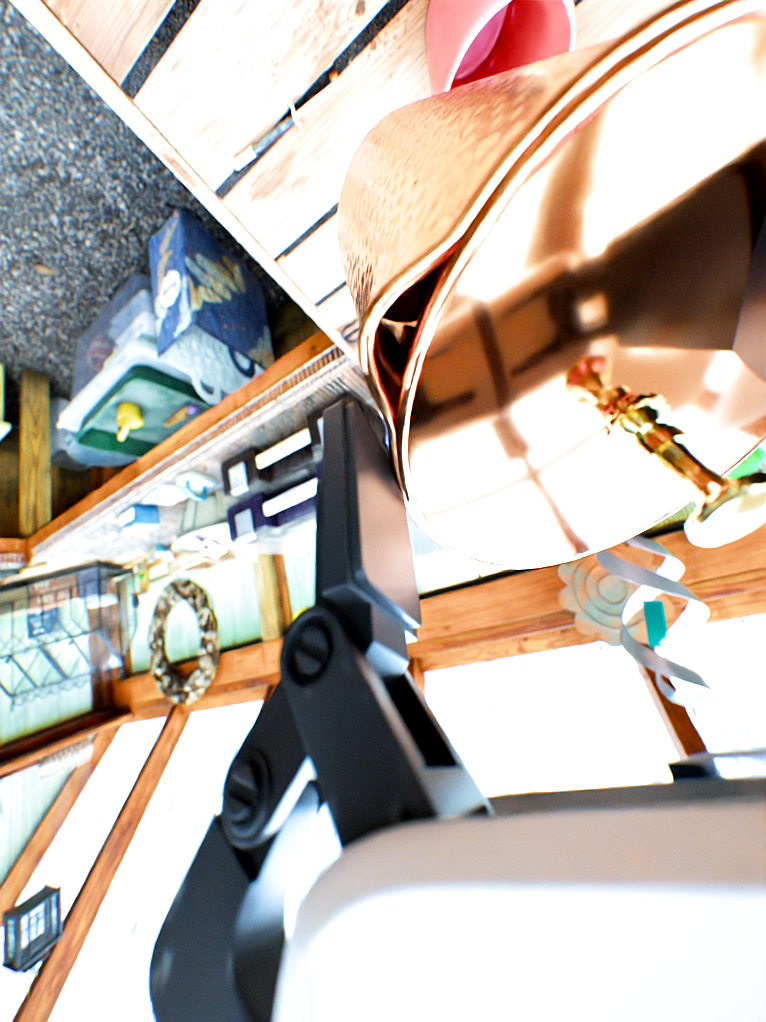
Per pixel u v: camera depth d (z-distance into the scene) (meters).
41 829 1.491
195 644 1.653
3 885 1.360
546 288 0.059
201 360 1.262
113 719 1.682
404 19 0.292
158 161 1.002
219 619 1.594
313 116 0.333
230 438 0.851
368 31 0.293
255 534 0.891
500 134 0.061
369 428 0.080
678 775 0.056
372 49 0.303
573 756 0.794
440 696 1.052
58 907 1.057
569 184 0.052
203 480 0.974
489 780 0.855
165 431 1.573
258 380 0.815
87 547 1.283
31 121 0.864
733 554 0.770
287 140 0.344
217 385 1.300
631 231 0.055
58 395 1.707
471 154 0.067
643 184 0.052
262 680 1.356
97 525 1.116
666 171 0.051
